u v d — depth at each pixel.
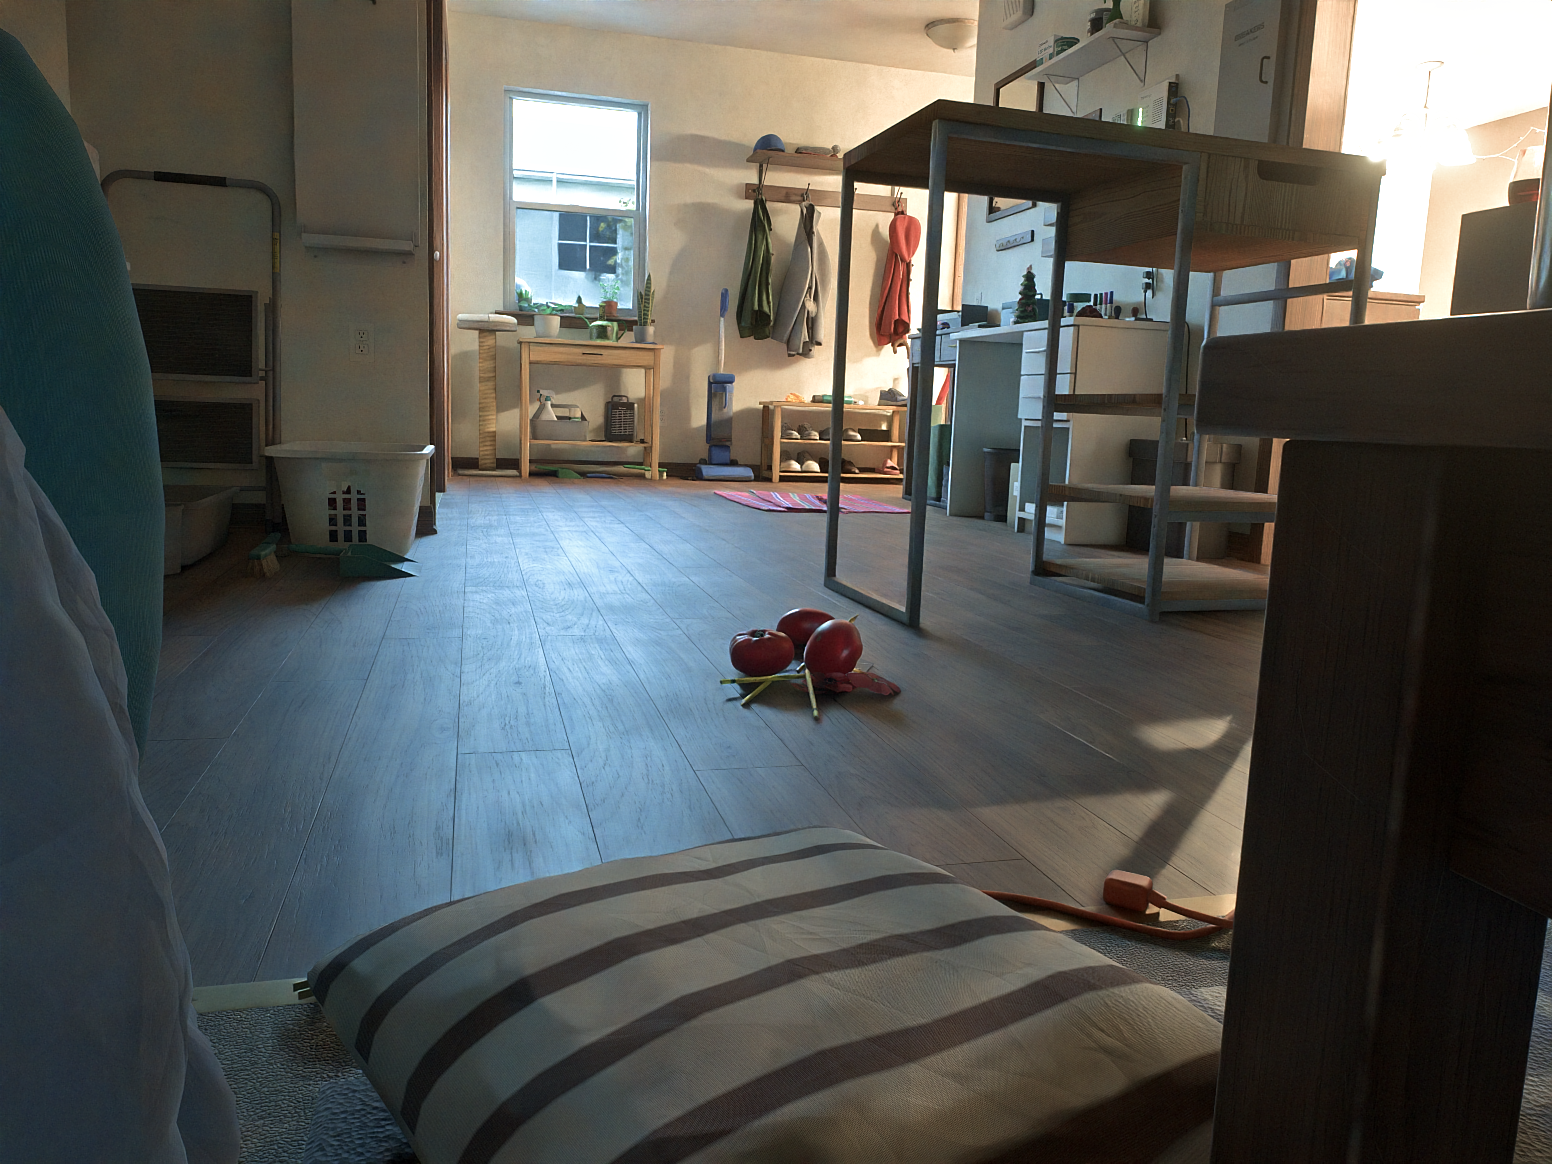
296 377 3.246
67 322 0.527
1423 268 7.777
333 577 2.515
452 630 1.991
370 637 1.907
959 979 0.587
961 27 5.788
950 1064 0.515
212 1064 0.350
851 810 1.166
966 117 2.068
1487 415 0.248
